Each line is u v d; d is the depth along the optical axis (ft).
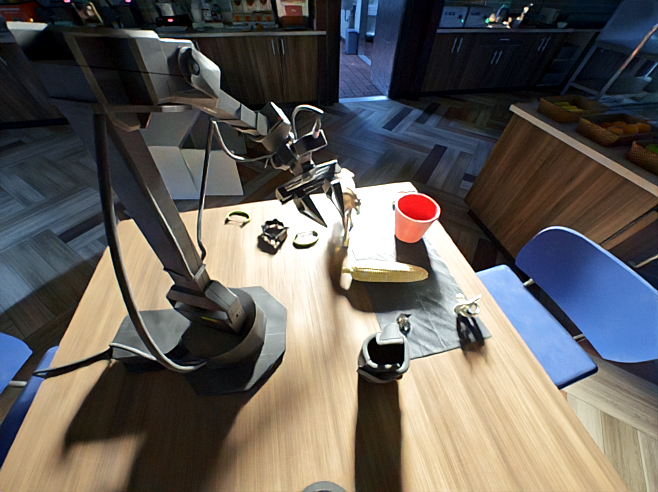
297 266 1.835
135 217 0.759
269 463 1.111
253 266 1.824
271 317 1.537
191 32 8.420
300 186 1.488
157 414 1.218
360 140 9.349
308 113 10.888
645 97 5.136
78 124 0.567
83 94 0.510
